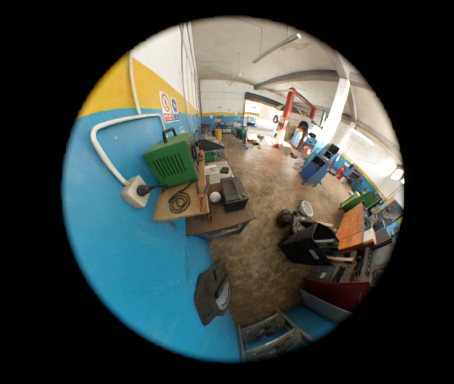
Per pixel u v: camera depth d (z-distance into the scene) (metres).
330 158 1.221
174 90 0.353
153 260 0.151
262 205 1.660
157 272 0.136
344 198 1.864
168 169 0.265
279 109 3.480
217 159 1.184
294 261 0.794
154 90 0.143
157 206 0.272
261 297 0.554
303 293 0.401
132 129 0.124
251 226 1.360
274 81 1.875
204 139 1.137
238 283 0.734
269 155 3.427
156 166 0.232
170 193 0.324
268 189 1.976
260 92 3.686
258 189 1.959
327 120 1.094
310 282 0.447
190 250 0.471
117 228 0.074
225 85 3.020
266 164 2.813
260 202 1.709
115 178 0.090
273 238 1.201
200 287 0.291
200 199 0.303
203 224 0.564
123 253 0.063
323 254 0.375
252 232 1.286
